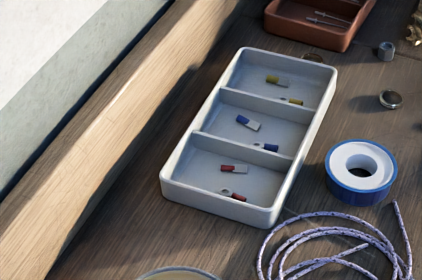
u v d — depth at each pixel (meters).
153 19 0.529
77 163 0.442
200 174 0.497
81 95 0.467
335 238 0.454
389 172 0.466
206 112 0.523
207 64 0.588
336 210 0.470
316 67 0.544
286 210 0.473
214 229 0.467
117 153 0.491
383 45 0.576
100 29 0.461
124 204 0.489
